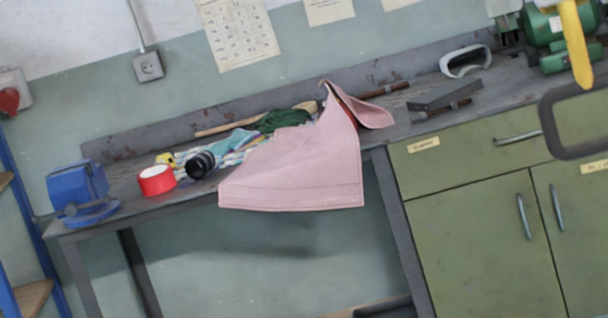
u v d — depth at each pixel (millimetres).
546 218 3665
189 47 4240
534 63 3731
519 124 3594
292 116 4021
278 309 4479
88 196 3599
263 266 4438
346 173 3618
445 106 3664
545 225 3671
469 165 3632
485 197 3655
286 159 3656
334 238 4400
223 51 4237
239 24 4211
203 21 4213
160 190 3765
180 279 4463
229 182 3647
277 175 3621
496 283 3724
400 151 3629
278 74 4252
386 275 4429
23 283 4491
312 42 4218
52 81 4290
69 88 4294
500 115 3589
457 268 3717
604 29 4039
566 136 3598
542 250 3692
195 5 4201
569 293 3724
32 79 4291
